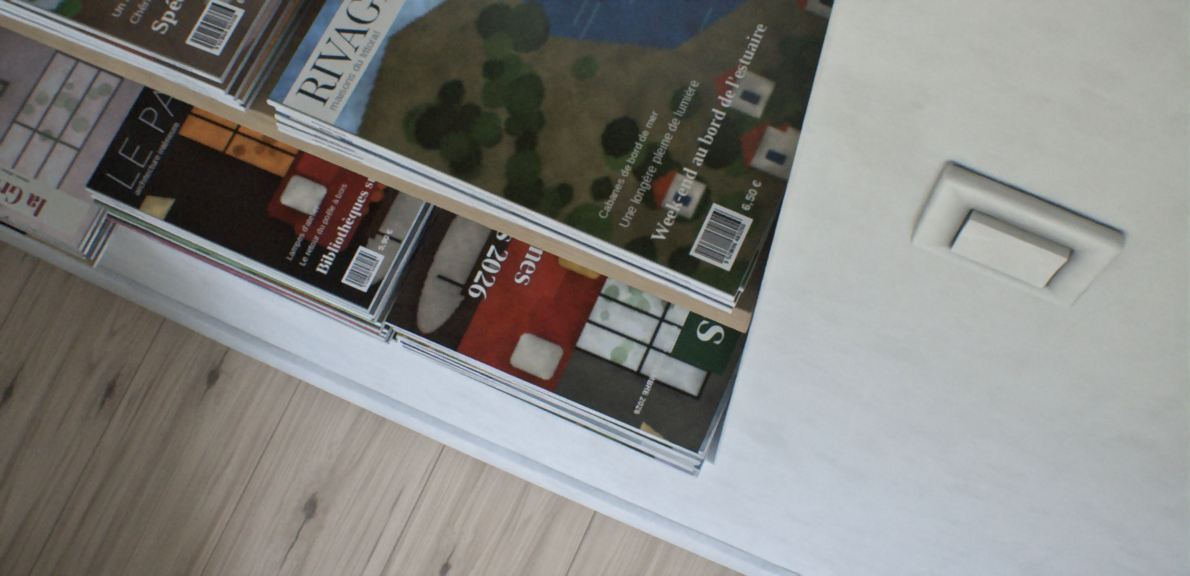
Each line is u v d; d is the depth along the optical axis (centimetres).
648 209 83.8
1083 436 81.9
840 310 80.6
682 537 160.9
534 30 87.8
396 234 121.9
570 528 168.7
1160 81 47.8
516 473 169.0
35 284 180.4
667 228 83.3
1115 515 92.6
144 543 169.2
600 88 86.4
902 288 74.0
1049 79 50.8
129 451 172.9
